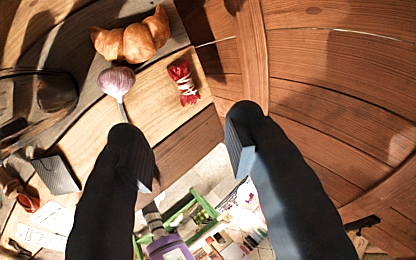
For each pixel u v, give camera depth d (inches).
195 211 62.50
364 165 6.04
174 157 11.70
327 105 8.37
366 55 3.11
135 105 7.66
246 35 11.02
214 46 16.71
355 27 2.73
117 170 2.36
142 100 7.84
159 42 5.65
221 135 14.77
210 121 12.69
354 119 6.20
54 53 2.97
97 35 3.71
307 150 13.19
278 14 7.10
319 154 11.61
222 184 91.84
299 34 6.97
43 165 3.89
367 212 5.25
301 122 12.25
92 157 6.77
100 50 4.27
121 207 2.00
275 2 6.39
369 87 3.94
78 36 3.53
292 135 14.49
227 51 15.49
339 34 4.13
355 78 4.79
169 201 61.31
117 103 6.82
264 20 8.58
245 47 12.28
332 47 5.26
